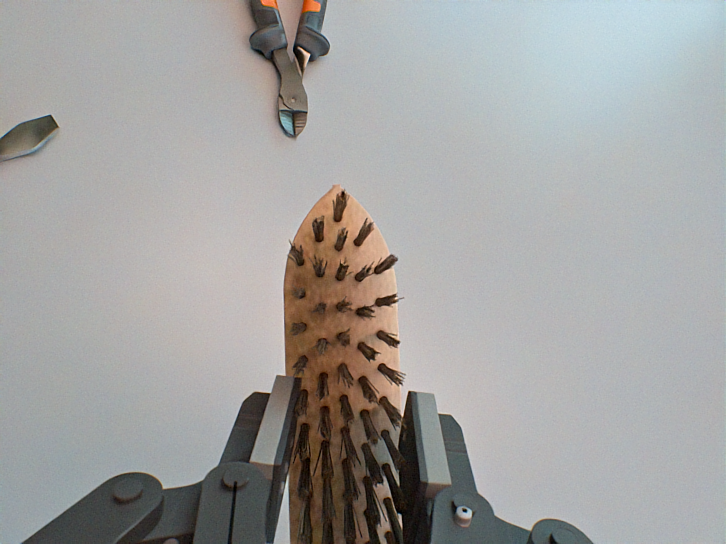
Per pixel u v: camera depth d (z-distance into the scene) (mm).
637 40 554
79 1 409
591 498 398
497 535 107
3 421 319
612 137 506
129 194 377
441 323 408
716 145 539
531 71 504
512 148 473
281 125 422
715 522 418
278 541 338
